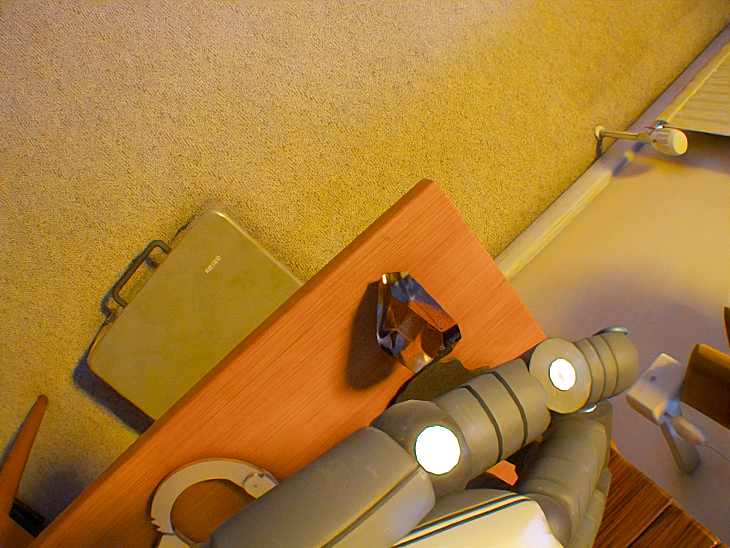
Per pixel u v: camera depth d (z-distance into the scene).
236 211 1.037
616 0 1.118
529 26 1.085
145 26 0.905
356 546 0.126
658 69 1.190
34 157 0.909
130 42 0.906
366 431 0.155
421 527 0.136
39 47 0.856
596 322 0.865
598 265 0.962
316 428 0.334
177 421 0.311
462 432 0.156
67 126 0.914
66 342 1.008
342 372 0.329
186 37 0.932
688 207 0.891
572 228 1.101
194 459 0.319
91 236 0.976
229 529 0.133
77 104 0.909
